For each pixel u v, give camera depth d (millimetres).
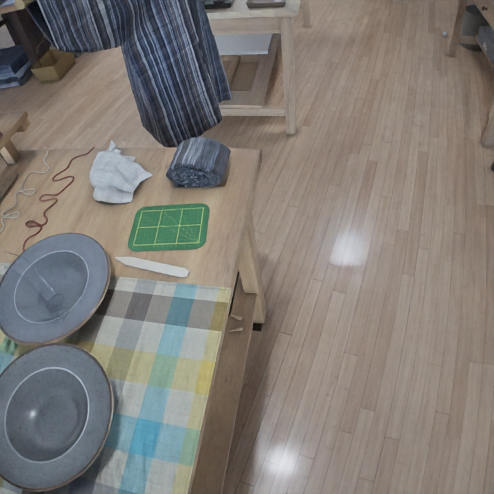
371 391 1424
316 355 1537
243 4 1823
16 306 724
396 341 1534
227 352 1308
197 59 1240
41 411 629
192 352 688
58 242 817
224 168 919
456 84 2614
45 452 572
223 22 1871
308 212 1990
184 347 695
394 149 2224
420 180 2056
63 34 755
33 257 799
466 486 1168
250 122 2500
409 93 2570
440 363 1454
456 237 1808
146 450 589
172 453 583
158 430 608
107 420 575
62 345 660
